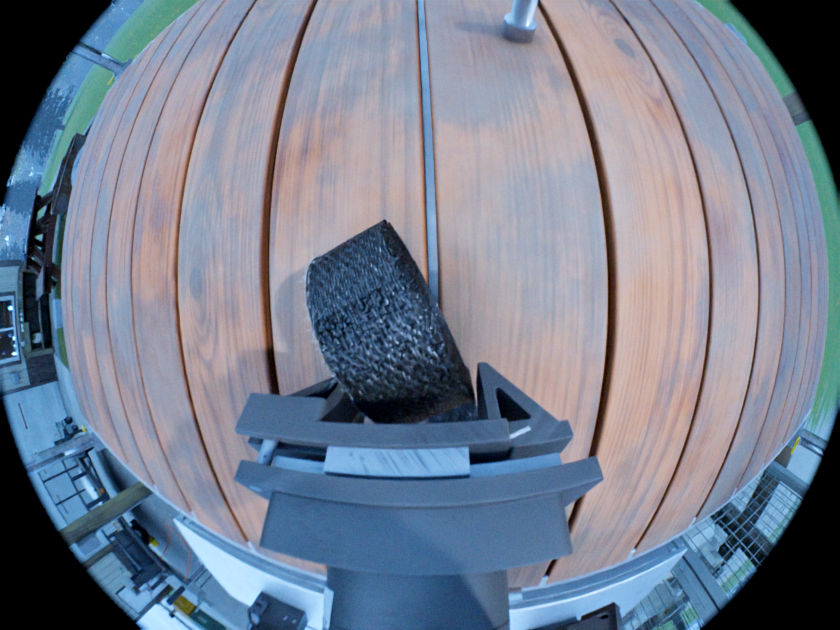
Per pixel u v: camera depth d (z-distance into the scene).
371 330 0.089
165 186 0.208
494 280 0.179
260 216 0.195
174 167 0.205
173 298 0.212
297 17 0.181
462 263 0.180
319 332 0.093
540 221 0.173
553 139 0.168
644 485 0.172
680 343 0.164
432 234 0.204
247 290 0.199
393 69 0.177
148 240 0.214
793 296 0.124
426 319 0.096
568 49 0.158
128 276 0.224
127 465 0.272
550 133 0.167
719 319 0.157
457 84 0.172
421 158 0.181
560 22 0.154
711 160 0.146
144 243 0.215
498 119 0.171
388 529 0.050
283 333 0.198
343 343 0.092
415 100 0.177
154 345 0.220
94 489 0.704
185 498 0.240
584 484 0.051
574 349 0.175
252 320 0.200
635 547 0.178
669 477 0.168
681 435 0.166
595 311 0.172
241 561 0.240
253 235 0.196
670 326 0.165
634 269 0.167
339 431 0.071
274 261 0.195
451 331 0.183
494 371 0.118
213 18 0.195
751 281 0.146
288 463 0.069
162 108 0.212
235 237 0.198
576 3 0.146
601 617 0.068
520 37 0.154
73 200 0.277
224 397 0.209
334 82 0.183
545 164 0.170
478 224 0.178
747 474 0.143
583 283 0.172
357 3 0.174
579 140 0.165
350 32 0.178
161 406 0.226
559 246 0.173
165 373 0.220
